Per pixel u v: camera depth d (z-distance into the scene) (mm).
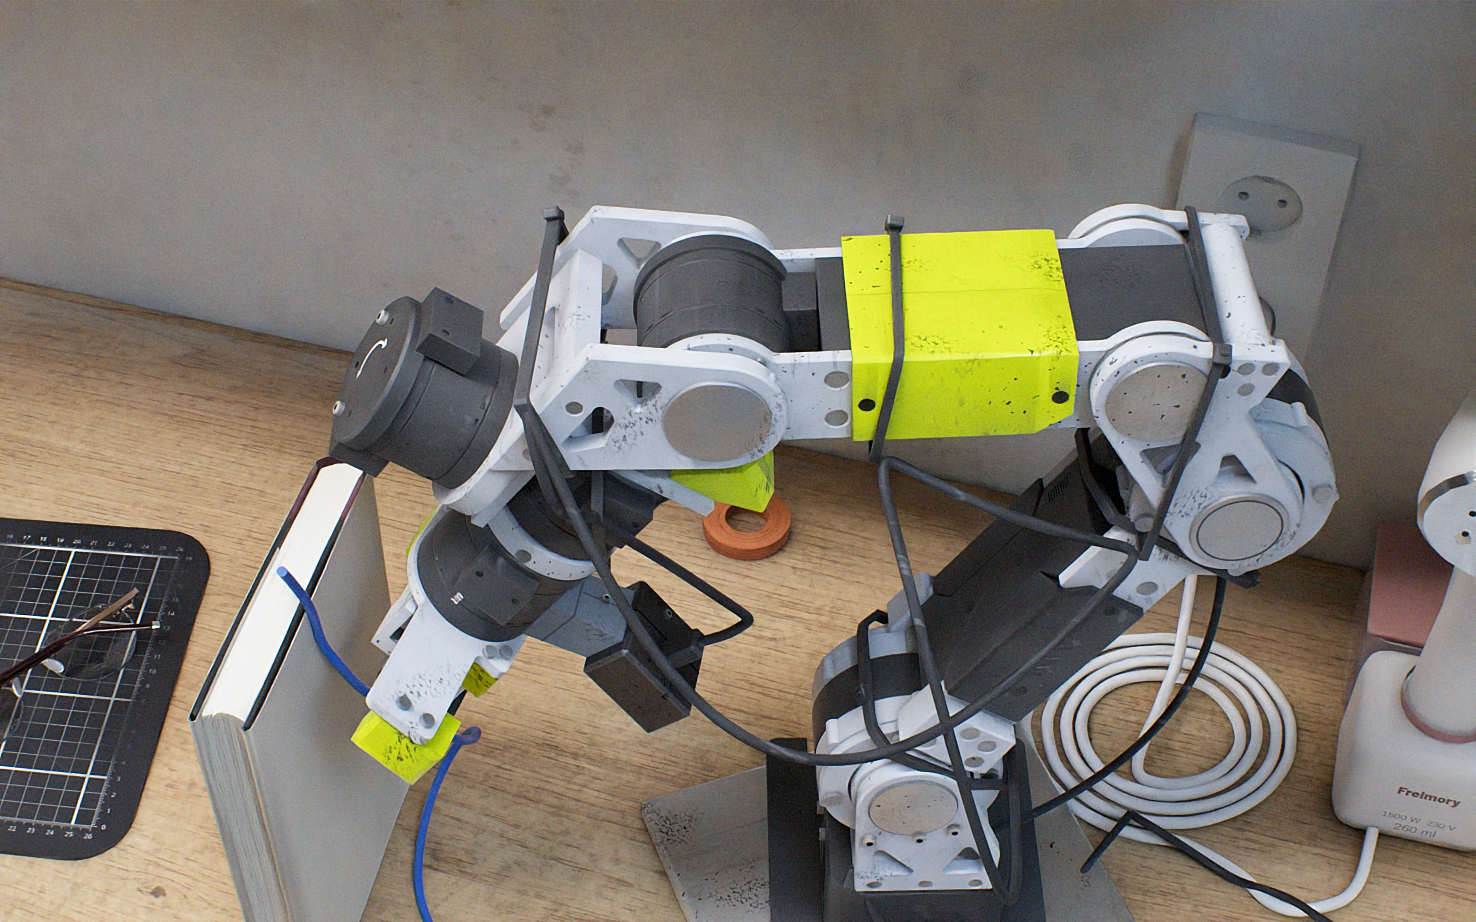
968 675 841
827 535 1191
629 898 1022
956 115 1055
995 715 864
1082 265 753
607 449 734
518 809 1057
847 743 878
